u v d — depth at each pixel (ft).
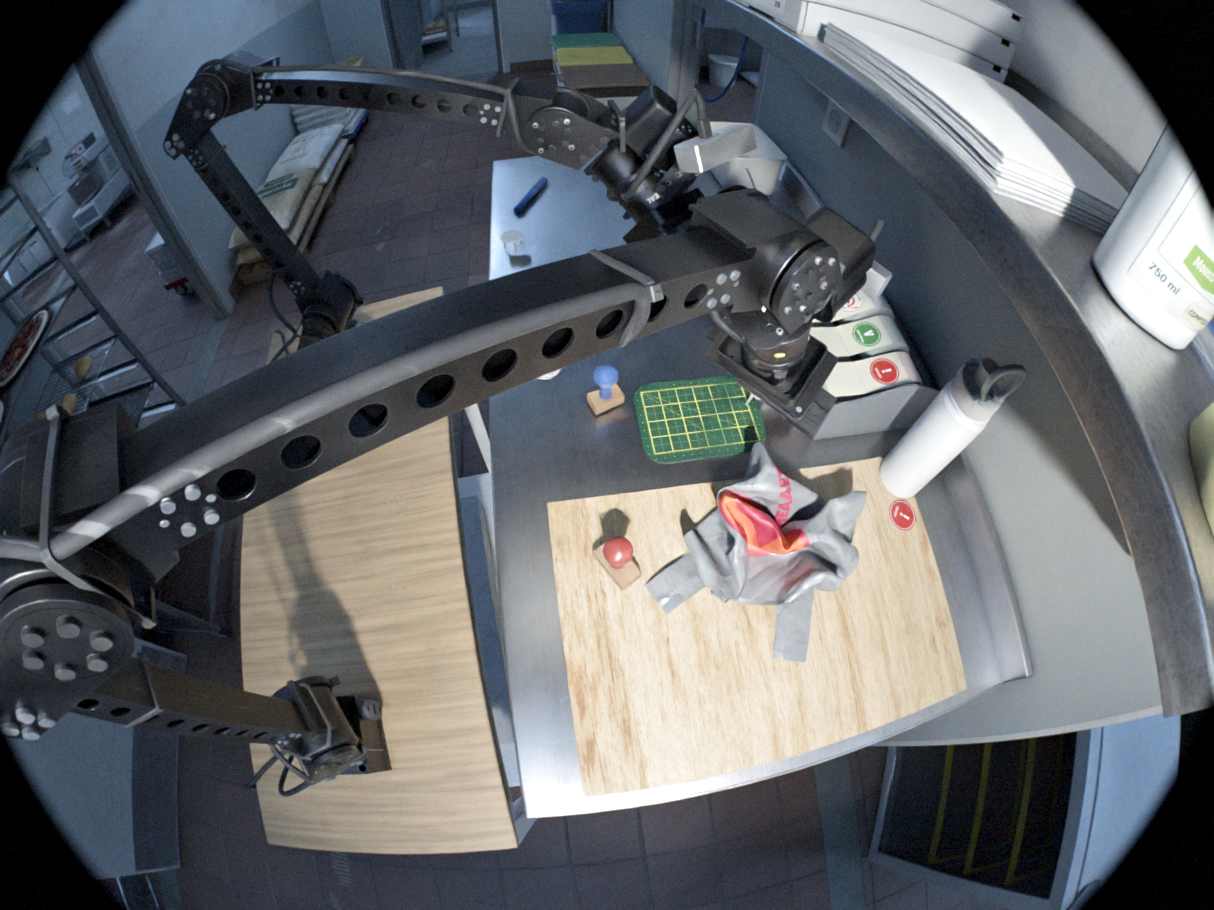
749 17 1.221
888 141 0.843
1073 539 1.397
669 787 1.643
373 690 1.863
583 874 3.595
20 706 0.252
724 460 2.305
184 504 0.425
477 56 12.871
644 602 2.000
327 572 2.106
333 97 1.209
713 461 2.303
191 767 3.705
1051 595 1.512
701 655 1.893
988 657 1.797
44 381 2.892
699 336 2.656
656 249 0.771
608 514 2.180
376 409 0.618
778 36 1.108
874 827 3.646
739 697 1.806
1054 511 1.515
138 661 0.626
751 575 2.035
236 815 3.526
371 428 0.600
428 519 2.241
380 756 1.662
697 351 2.606
